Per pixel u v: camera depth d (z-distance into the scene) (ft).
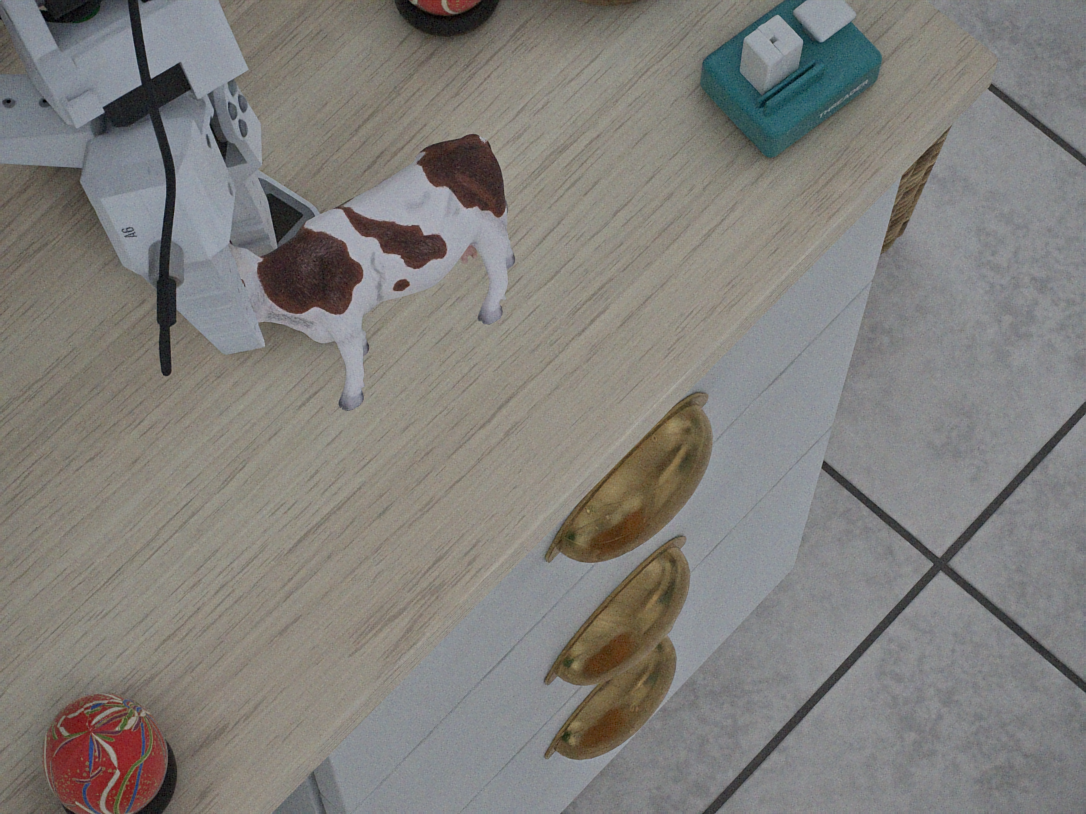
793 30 3.469
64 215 3.553
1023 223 6.268
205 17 2.743
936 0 6.483
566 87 3.622
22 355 3.480
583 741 4.862
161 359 2.710
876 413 6.096
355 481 3.417
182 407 3.454
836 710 5.844
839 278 4.115
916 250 6.243
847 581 5.950
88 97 2.699
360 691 3.318
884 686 5.864
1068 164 6.324
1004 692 5.859
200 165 2.775
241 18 3.660
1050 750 5.813
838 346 4.461
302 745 3.293
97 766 3.086
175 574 3.372
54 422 3.447
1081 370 6.134
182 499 3.409
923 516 6.006
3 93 2.804
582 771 5.345
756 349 4.002
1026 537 5.988
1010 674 5.874
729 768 5.798
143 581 3.369
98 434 3.441
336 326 3.075
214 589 3.365
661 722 5.835
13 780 3.277
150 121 2.790
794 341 4.170
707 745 5.816
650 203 3.559
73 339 3.488
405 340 3.488
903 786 5.783
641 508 3.810
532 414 3.451
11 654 3.335
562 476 3.420
